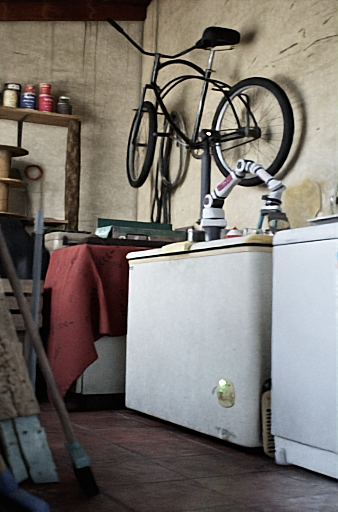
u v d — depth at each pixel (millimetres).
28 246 4078
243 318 2537
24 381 2029
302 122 3578
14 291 2013
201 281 2827
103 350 3591
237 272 2593
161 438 2793
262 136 3894
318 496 1966
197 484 2077
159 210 4847
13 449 2022
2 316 2015
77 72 5168
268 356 2529
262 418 2485
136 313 3366
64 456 2425
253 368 2501
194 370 2831
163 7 5163
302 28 3628
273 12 3875
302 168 3553
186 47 4789
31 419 2051
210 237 3440
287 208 3645
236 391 2547
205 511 1800
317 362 2196
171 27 5020
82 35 5204
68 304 3475
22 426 2038
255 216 3905
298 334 2290
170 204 4851
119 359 3624
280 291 2393
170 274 3075
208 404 2716
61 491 1975
